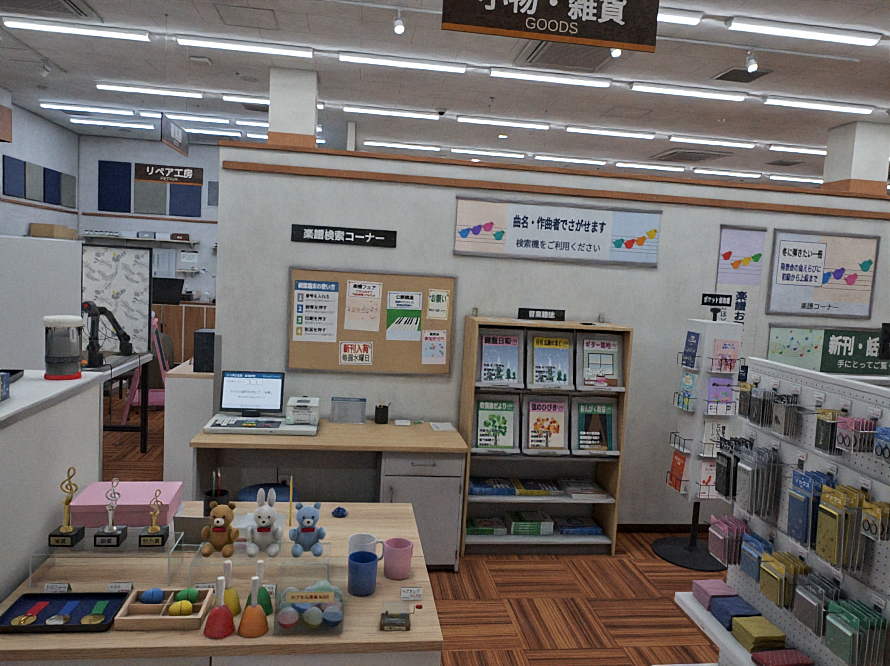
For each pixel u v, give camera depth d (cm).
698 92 687.1
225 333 388.4
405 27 560.8
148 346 541.1
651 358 426.1
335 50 632.6
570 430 422.2
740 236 425.0
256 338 391.1
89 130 1142.1
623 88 702.4
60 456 194.3
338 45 617.5
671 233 419.5
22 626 147.1
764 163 1079.8
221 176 379.5
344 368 398.6
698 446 388.1
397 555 181.8
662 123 847.6
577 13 267.9
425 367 405.3
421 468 353.9
